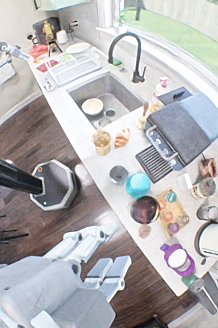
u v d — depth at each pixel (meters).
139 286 1.107
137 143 0.644
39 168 1.295
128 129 0.642
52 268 0.066
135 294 1.071
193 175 0.585
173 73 0.573
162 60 0.545
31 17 0.829
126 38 0.639
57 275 0.063
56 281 0.060
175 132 0.321
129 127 0.655
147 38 0.580
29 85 1.720
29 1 0.611
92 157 0.627
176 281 0.426
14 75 1.402
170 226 0.475
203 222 0.511
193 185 0.543
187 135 0.318
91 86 0.884
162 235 0.508
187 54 0.487
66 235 0.144
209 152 0.620
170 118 0.335
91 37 0.922
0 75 1.197
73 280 0.071
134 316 0.946
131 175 0.569
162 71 0.641
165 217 0.487
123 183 0.586
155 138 0.383
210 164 0.508
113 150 0.635
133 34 0.451
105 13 0.590
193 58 0.475
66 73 0.846
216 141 0.578
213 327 0.412
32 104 1.946
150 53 0.572
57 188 1.237
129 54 0.744
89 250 0.106
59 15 0.991
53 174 1.282
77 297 0.057
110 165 0.613
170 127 0.326
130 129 0.669
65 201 1.210
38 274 0.057
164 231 0.503
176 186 0.573
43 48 1.067
